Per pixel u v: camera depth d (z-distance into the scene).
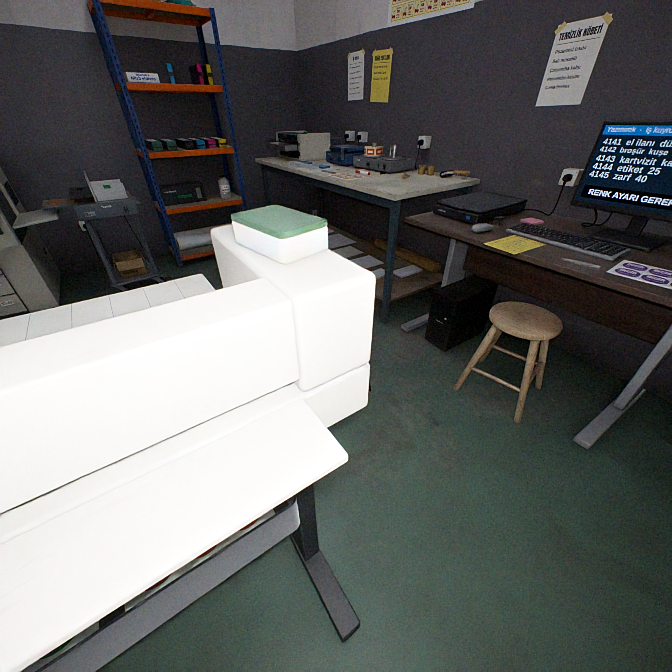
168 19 2.528
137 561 0.261
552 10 1.511
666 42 1.274
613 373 1.783
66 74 2.387
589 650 0.896
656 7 1.268
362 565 1.055
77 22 2.306
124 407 0.278
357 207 3.125
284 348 0.348
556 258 1.242
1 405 0.227
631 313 1.484
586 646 0.902
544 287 1.756
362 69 2.526
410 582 1.018
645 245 1.298
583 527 1.147
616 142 1.307
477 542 1.108
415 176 2.123
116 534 0.278
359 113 2.702
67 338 0.273
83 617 0.234
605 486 1.267
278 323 0.327
